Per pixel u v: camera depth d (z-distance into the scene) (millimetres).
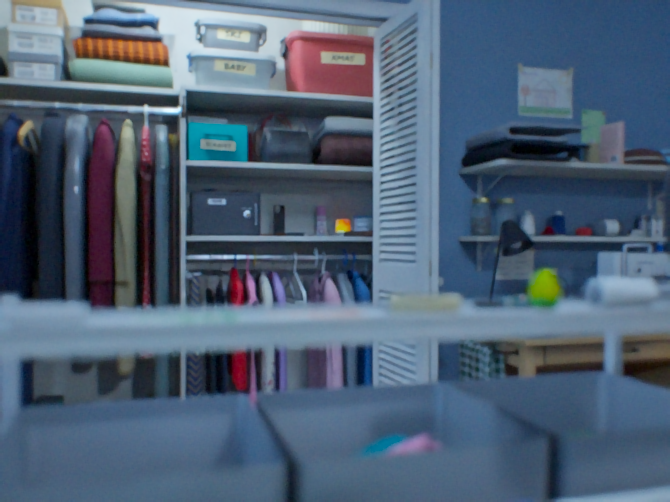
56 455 1068
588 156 2573
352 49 2988
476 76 2731
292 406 1185
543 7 2816
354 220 3337
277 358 2801
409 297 952
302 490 812
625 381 1303
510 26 2773
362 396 1222
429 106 2259
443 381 2709
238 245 3242
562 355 2281
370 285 3007
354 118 3015
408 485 846
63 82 2692
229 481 776
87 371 3072
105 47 2754
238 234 2837
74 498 727
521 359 2268
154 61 2820
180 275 2786
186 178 3167
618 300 977
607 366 1374
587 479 917
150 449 1109
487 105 2747
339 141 2950
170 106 3080
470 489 871
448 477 861
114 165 2812
